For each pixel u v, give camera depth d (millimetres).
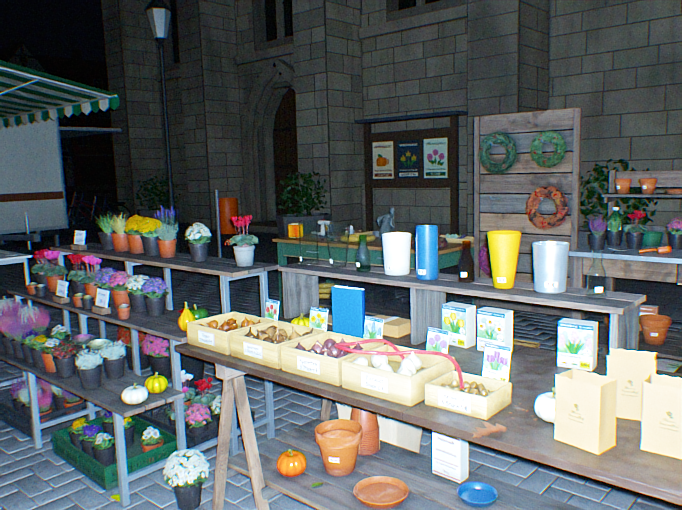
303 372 2003
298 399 3878
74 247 4021
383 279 2368
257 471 2305
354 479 2311
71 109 5946
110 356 2966
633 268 3735
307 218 11721
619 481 1312
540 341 4990
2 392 3838
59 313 6524
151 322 3050
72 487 2862
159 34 10389
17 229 11084
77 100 5770
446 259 4735
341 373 1913
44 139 11318
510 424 1589
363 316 2305
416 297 2295
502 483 2251
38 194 11306
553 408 1564
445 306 2306
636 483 1289
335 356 2037
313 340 2168
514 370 2003
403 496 2169
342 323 2364
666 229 3944
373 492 2201
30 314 3658
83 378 2842
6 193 10902
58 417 3374
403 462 2433
